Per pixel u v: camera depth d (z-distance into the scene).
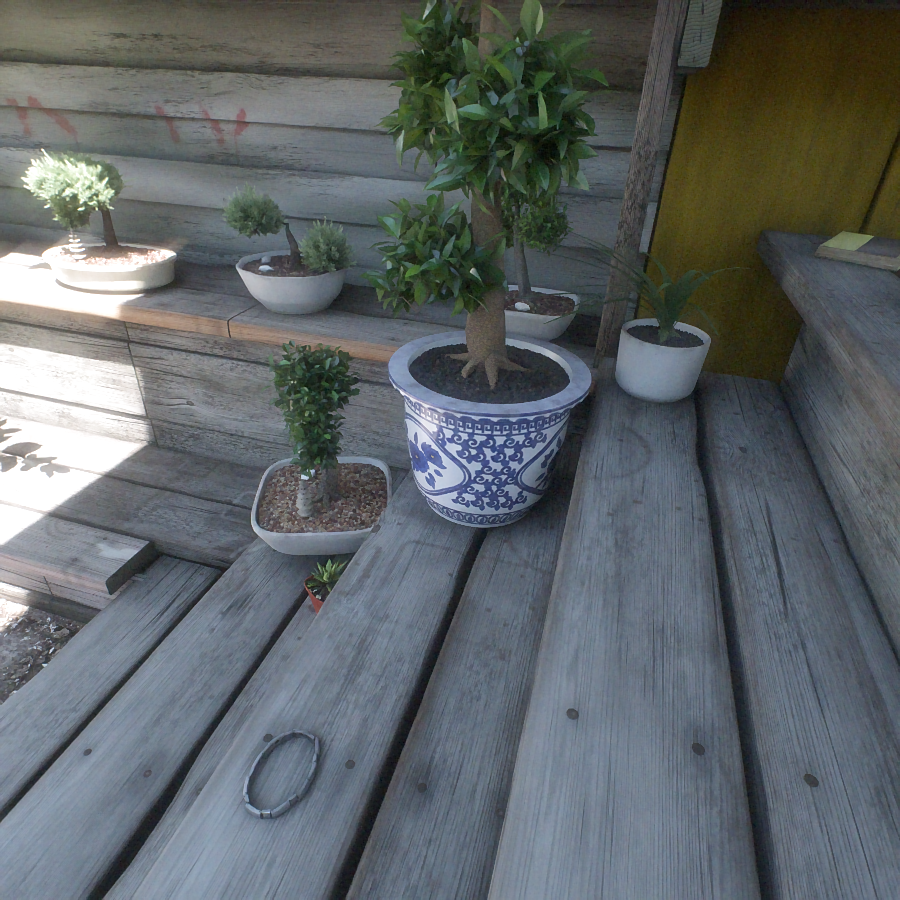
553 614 0.463
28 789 0.773
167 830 0.592
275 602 0.855
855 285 0.756
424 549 0.744
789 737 0.381
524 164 0.549
